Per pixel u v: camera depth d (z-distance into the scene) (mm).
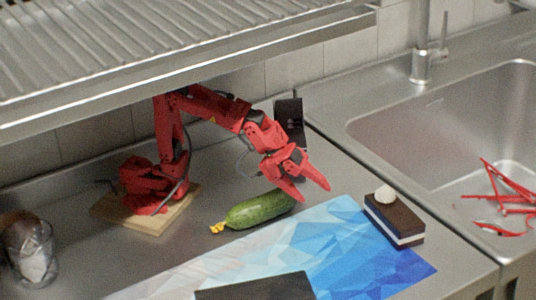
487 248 1343
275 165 1307
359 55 1791
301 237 1386
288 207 1424
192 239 1394
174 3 1326
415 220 1347
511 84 1960
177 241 1391
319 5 1151
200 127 1612
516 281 1440
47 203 1493
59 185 1490
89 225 1437
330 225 1412
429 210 1443
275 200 1410
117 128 1528
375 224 1398
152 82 1050
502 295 1396
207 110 1292
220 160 1601
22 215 1376
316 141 1648
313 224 1416
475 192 1958
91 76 1002
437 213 1430
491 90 1935
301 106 1472
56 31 1250
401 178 1527
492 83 1927
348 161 1581
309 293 1266
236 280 1300
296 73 1713
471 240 1367
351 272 1306
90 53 1042
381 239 1374
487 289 1314
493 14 1981
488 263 1312
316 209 1452
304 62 1712
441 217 1421
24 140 1429
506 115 2002
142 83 1042
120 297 1275
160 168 1401
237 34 1095
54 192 1491
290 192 1354
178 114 1370
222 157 1610
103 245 1388
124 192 1490
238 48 1170
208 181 1541
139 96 1049
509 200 1917
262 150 1303
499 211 1884
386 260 1327
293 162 1305
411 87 1829
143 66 1036
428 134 1874
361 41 1775
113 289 1292
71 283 1308
